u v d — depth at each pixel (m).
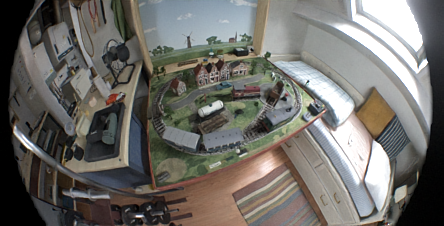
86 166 0.237
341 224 0.326
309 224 0.579
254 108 0.636
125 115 0.431
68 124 0.287
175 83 0.661
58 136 0.515
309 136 0.842
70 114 0.991
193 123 0.564
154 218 0.457
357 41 0.470
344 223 0.299
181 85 0.673
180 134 0.429
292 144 1.063
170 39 0.831
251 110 0.626
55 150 0.397
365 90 0.705
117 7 0.415
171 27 0.765
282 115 0.488
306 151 0.888
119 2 0.399
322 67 1.214
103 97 0.501
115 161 0.288
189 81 0.795
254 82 0.800
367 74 0.634
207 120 0.578
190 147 0.401
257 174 1.063
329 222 0.477
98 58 0.615
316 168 0.775
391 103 0.353
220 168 0.422
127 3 0.476
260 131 0.533
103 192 0.190
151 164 0.408
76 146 0.254
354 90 0.835
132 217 0.305
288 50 1.405
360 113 0.727
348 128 0.697
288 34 1.208
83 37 0.421
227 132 0.442
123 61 0.566
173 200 0.828
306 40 1.336
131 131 0.448
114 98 0.482
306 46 1.380
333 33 0.870
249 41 1.118
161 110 0.602
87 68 1.721
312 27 1.144
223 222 0.736
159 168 0.404
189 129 0.541
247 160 0.462
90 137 0.286
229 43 1.062
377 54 0.317
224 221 0.743
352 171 0.446
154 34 0.745
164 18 0.692
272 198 0.871
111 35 0.571
